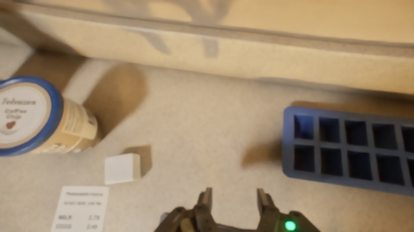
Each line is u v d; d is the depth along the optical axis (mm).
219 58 295
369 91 307
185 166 305
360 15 212
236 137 315
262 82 340
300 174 264
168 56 316
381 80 275
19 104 227
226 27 263
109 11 276
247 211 283
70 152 286
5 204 303
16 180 313
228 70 324
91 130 294
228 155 307
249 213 282
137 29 266
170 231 150
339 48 240
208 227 144
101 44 318
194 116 329
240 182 294
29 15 283
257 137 313
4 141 215
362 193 282
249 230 150
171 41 276
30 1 291
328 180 260
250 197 288
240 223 278
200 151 311
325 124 309
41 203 301
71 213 294
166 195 294
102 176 307
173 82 349
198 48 280
